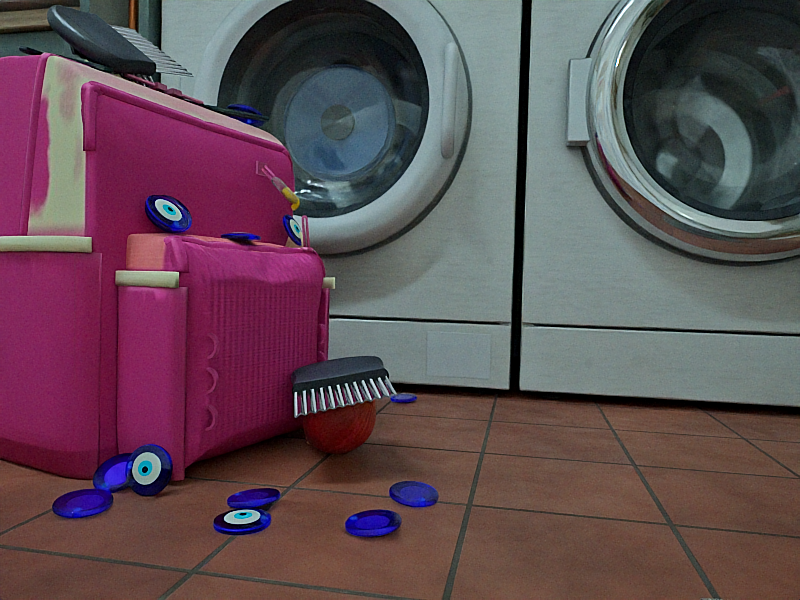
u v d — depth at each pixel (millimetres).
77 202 504
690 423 781
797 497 508
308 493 486
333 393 540
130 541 390
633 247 866
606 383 880
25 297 507
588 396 956
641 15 813
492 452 620
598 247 876
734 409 882
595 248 876
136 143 528
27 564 355
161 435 491
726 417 825
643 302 865
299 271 627
